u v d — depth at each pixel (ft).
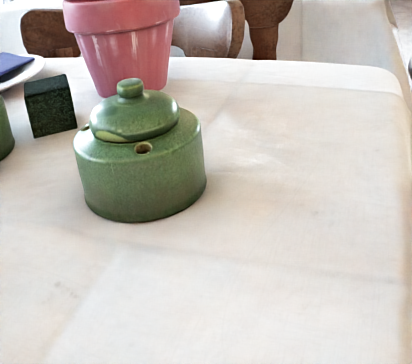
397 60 3.585
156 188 1.103
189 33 2.605
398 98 1.750
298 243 1.041
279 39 3.943
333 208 1.144
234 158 1.390
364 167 1.301
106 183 1.096
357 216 1.109
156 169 1.081
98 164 1.075
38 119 1.579
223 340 0.821
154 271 0.992
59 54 2.871
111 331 0.851
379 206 1.137
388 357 0.753
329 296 0.895
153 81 1.848
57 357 0.799
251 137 1.501
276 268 0.979
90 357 0.798
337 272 0.953
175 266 1.004
